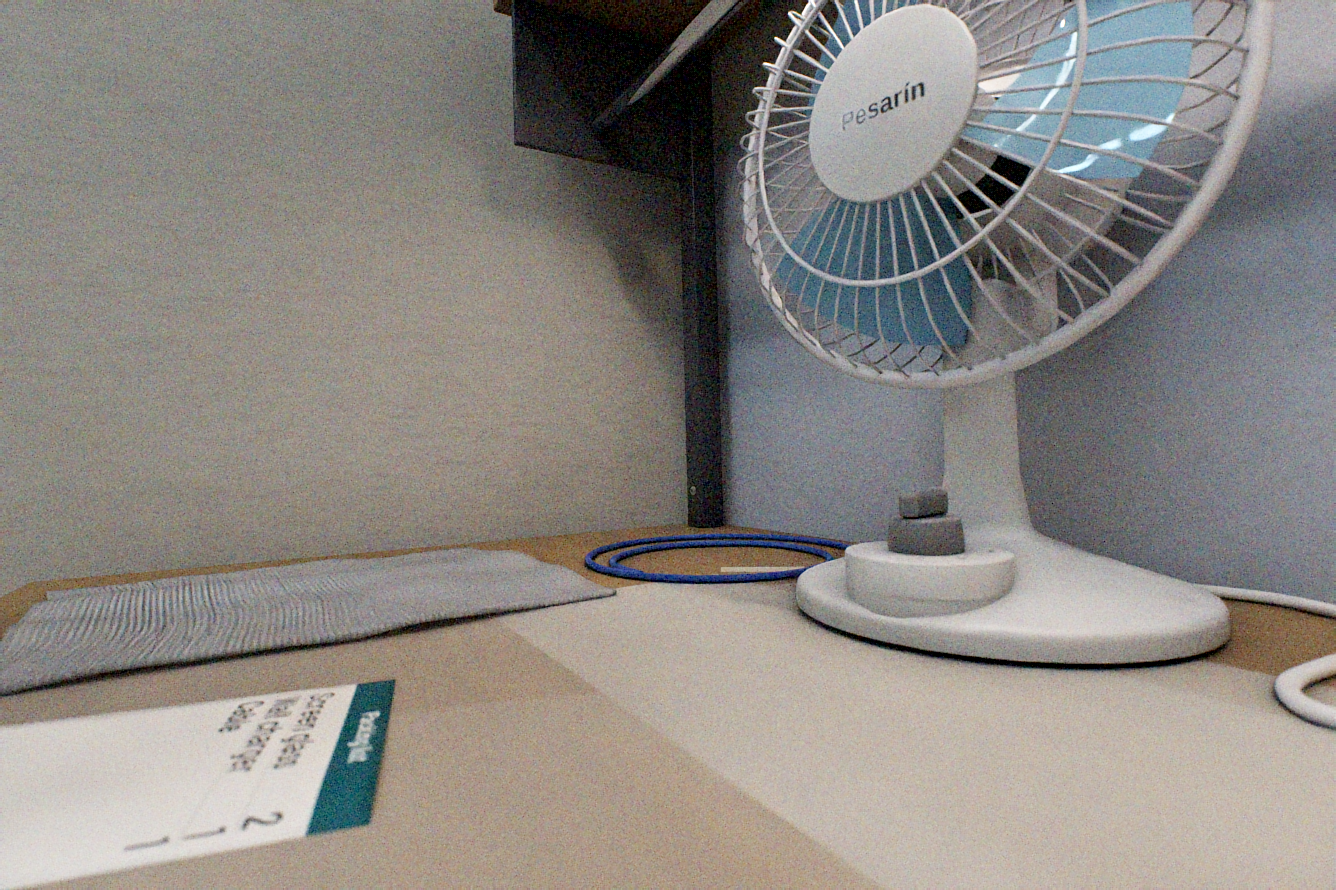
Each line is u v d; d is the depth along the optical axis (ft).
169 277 1.856
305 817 0.511
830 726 0.659
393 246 2.154
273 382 1.973
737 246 2.419
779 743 0.624
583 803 0.526
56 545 1.718
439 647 0.965
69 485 1.735
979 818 0.491
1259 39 0.740
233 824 0.503
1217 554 1.202
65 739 0.666
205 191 1.905
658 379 2.636
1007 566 0.894
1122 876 0.421
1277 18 1.125
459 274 2.258
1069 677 0.778
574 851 0.463
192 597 1.249
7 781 0.583
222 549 1.897
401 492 2.142
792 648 0.918
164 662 0.900
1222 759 0.571
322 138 2.061
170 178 1.865
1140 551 1.308
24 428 1.695
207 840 0.485
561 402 2.427
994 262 1.111
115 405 1.787
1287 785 0.526
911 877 0.426
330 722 0.697
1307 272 1.095
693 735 0.646
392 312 2.146
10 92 1.703
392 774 0.582
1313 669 0.736
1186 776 0.544
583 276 2.487
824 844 0.464
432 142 2.227
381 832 0.492
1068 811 0.497
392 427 2.135
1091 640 0.799
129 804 0.536
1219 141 0.762
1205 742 0.603
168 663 0.891
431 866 0.450
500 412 2.313
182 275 1.871
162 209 1.853
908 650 0.896
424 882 0.433
